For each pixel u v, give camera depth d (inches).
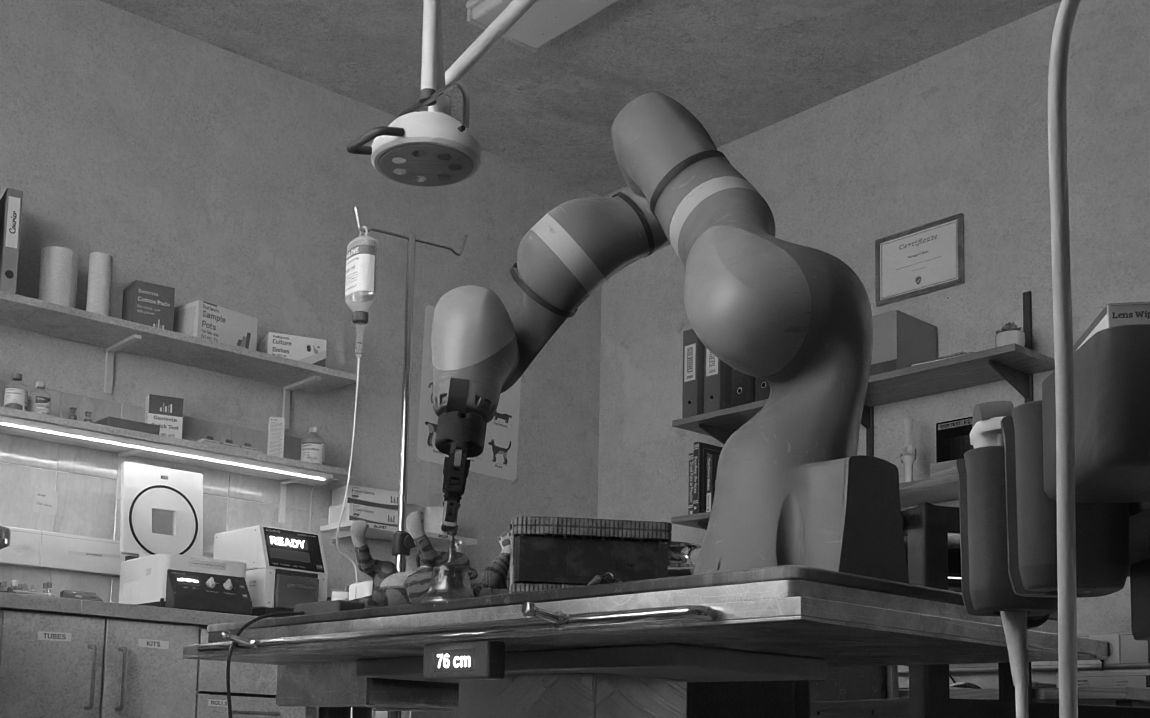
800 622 53.74
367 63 181.66
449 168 88.20
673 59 178.03
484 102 191.68
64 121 164.12
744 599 56.31
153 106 171.90
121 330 157.93
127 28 170.34
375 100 192.13
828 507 60.73
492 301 78.82
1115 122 154.73
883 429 175.78
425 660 70.98
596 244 76.75
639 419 211.69
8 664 131.31
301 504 181.50
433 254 199.39
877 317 166.32
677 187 71.95
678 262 208.07
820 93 185.95
